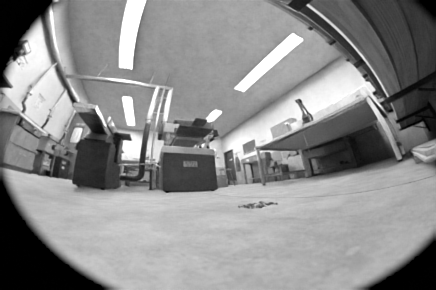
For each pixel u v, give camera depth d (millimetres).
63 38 1270
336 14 216
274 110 5165
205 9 1845
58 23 862
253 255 101
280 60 3321
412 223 59
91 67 2502
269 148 2597
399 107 756
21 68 631
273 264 78
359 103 1142
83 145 1085
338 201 278
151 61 2893
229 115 6039
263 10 1939
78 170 943
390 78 445
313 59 3264
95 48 2035
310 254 83
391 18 173
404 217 79
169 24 2043
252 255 102
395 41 250
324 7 202
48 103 1651
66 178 1936
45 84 1392
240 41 2699
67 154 2162
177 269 69
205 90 4306
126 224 186
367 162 2347
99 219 176
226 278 59
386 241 56
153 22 1909
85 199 354
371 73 886
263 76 3908
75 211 177
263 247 120
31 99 1107
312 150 3008
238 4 1796
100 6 1139
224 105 5255
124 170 5003
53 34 873
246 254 105
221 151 8184
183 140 1940
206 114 5772
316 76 3775
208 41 2621
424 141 1405
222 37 2556
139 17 1663
